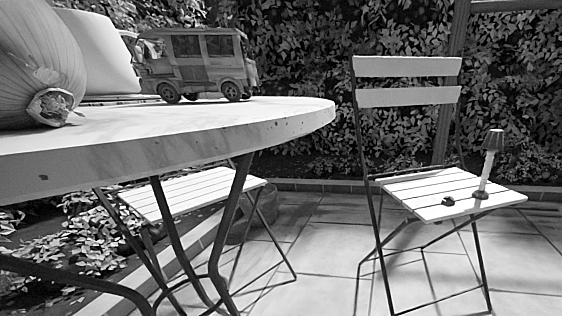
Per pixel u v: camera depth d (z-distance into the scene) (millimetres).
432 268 1054
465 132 2215
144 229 564
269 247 1216
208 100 391
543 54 2026
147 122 142
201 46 288
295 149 2603
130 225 1083
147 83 297
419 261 1097
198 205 606
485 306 869
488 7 1076
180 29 282
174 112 200
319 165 1952
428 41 1920
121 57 332
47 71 110
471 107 2160
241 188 330
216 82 306
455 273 1023
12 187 87
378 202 1656
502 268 1045
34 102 115
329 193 1812
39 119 121
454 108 2159
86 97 315
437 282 979
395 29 2008
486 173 571
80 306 844
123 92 345
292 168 2222
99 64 313
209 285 989
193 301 917
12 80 107
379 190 1750
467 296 912
